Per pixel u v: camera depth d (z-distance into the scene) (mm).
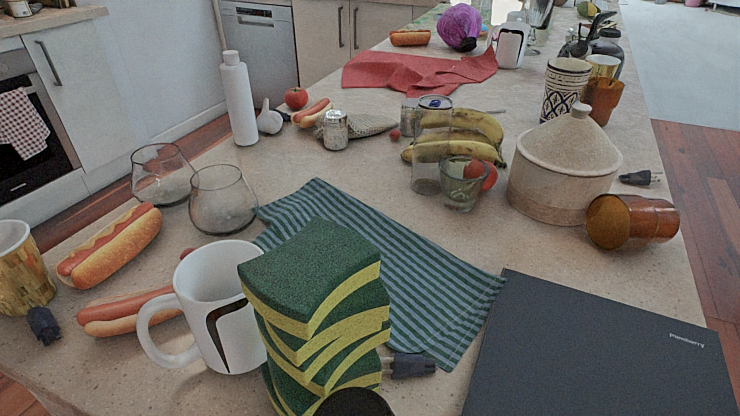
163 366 402
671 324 466
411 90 1060
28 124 1791
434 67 1247
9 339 462
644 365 424
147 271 549
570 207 606
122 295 473
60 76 1938
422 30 1441
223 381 422
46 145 1876
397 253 576
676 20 5931
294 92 965
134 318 452
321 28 2599
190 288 411
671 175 2465
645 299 512
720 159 2626
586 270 553
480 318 484
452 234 613
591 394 398
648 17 6089
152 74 2537
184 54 2720
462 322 480
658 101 3418
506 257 573
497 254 578
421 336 464
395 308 497
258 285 273
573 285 531
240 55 2965
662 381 409
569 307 485
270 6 2653
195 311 361
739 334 1543
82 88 2043
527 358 430
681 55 4503
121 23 2280
